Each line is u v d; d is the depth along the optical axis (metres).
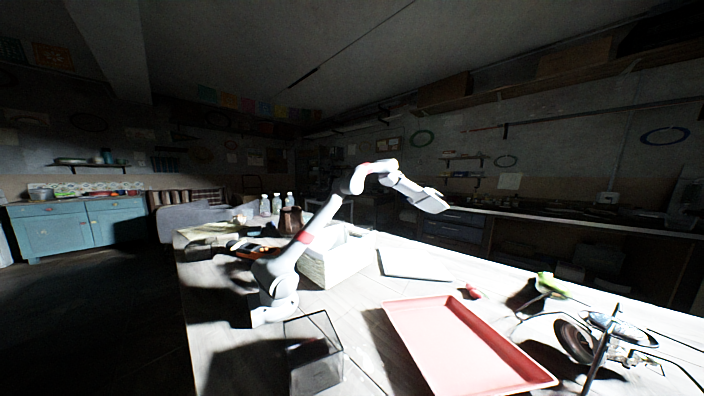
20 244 1.590
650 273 1.023
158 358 0.825
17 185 1.781
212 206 2.783
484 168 1.821
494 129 1.733
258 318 0.345
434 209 0.641
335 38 1.395
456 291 0.452
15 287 1.329
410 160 2.348
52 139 1.882
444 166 2.075
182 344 0.892
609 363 0.281
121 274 1.506
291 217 0.804
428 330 0.331
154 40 1.424
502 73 1.651
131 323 1.016
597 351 0.235
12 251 1.675
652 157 1.194
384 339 0.320
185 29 1.314
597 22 1.239
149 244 2.140
